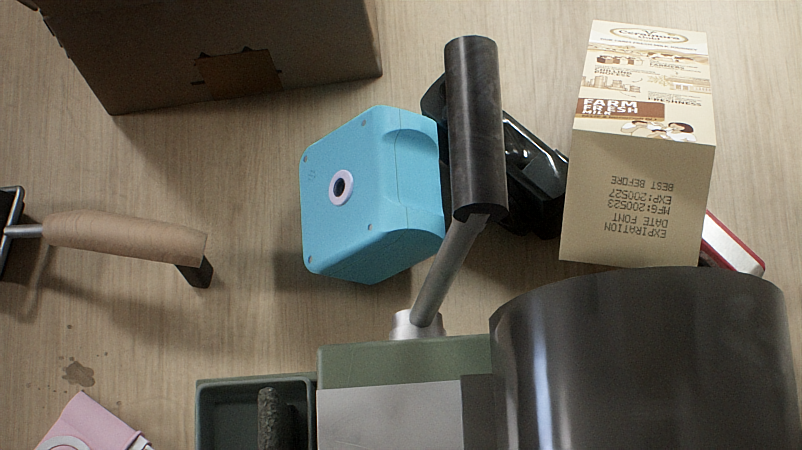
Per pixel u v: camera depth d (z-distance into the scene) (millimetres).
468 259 889
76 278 891
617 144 681
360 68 911
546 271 886
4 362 876
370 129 820
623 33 839
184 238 822
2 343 880
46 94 930
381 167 810
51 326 882
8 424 865
